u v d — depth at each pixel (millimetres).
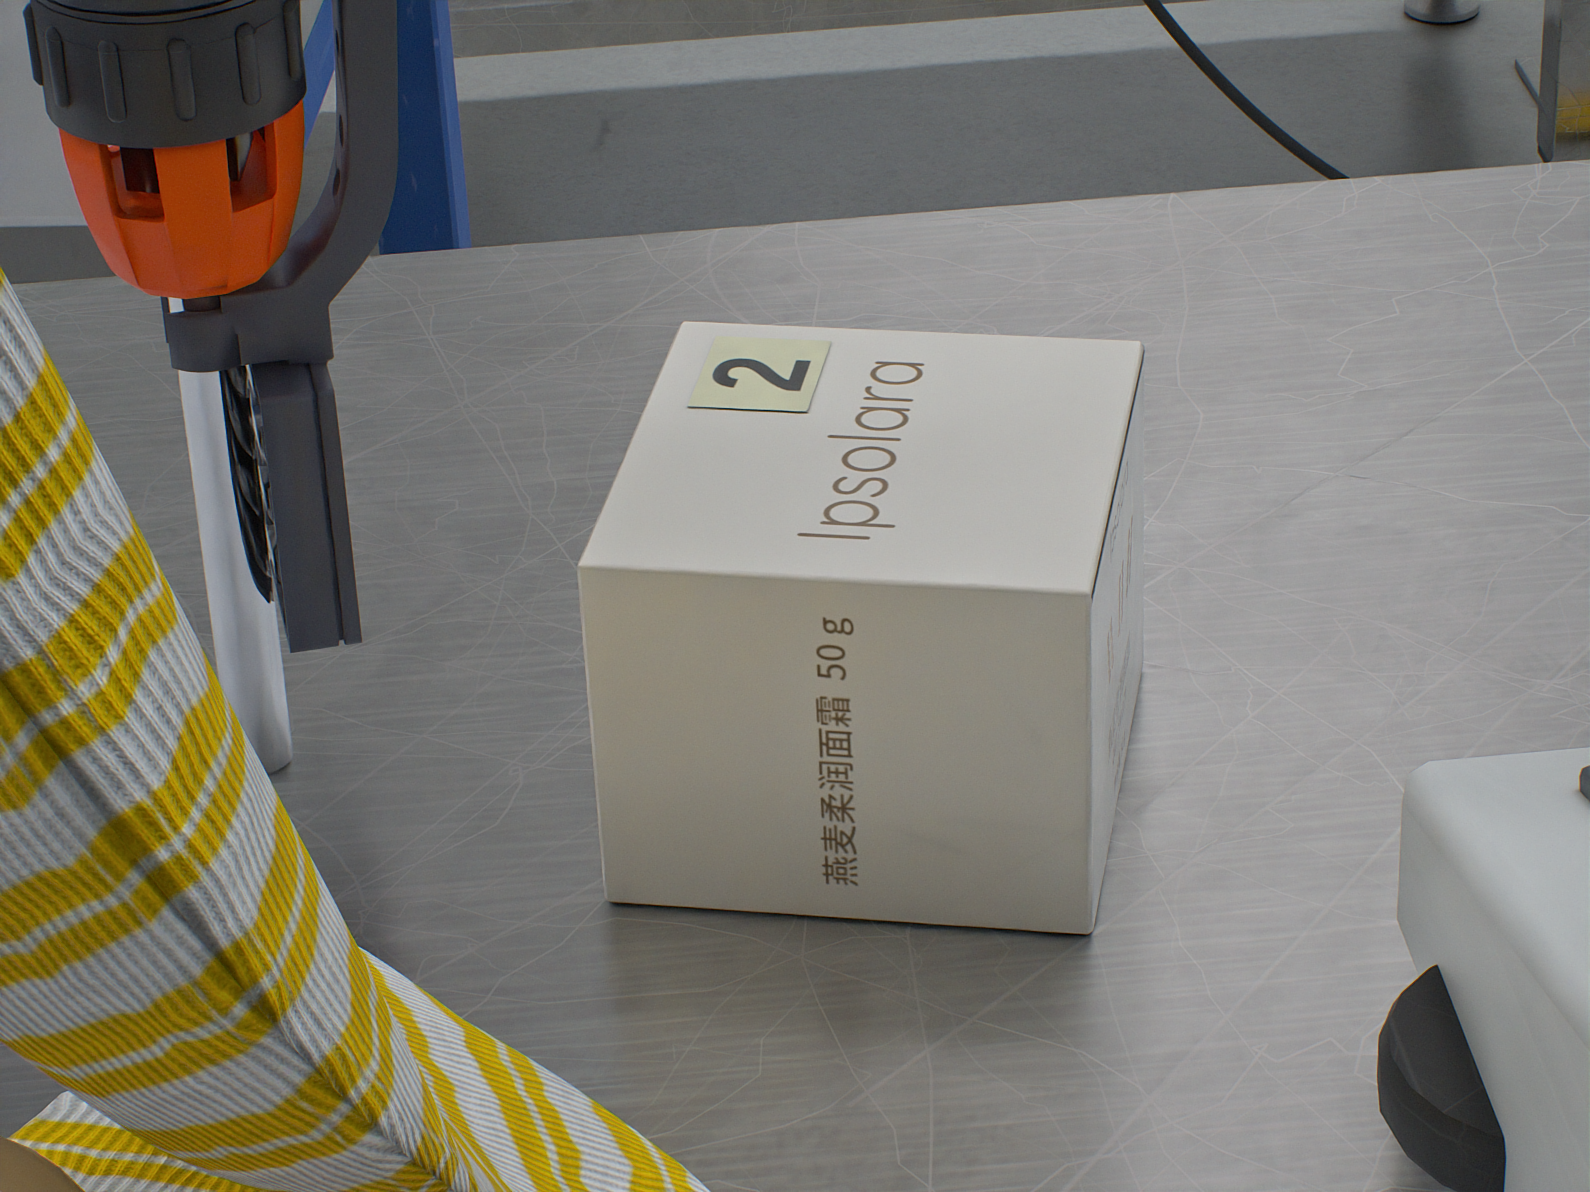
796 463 511
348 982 342
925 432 517
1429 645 565
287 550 521
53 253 847
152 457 628
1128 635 536
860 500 503
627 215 2407
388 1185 348
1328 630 569
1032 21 2632
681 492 506
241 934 325
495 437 628
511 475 618
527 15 2190
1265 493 603
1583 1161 399
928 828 504
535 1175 428
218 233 496
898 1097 483
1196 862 522
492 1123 437
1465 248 670
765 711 499
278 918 332
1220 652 565
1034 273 669
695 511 502
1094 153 2453
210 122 486
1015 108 2515
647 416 524
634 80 2577
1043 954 506
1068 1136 475
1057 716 491
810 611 490
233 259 501
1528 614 570
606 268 677
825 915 514
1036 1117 478
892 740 498
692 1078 487
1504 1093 432
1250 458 612
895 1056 489
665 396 528
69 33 482
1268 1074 483
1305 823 528
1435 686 555
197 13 479
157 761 322
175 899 321
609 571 492
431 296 671
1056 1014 495
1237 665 562
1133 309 656
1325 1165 468
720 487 507
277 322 513
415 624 581
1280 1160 469
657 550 494
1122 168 2433
